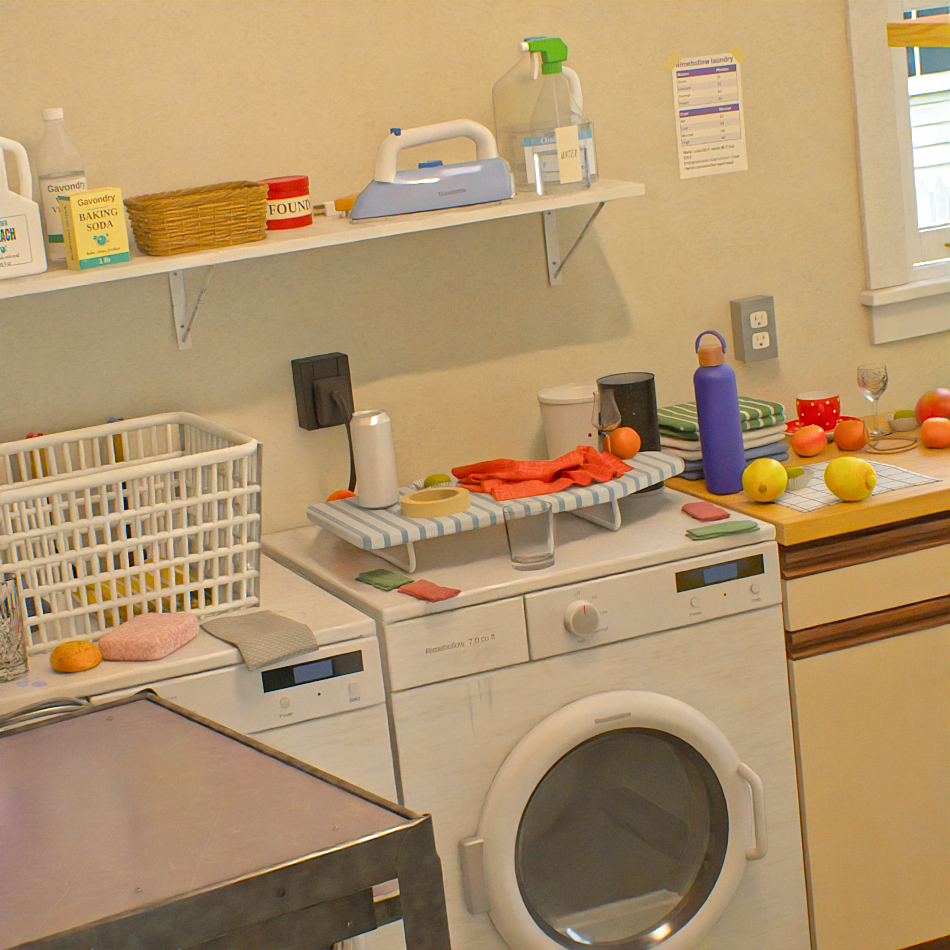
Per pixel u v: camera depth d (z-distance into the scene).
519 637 4.060
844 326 4.951
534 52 4.352
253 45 4.414
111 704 3.140
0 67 4.254
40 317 4.345
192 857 2.602
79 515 4.425
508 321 4.678
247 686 3.851
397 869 2.610
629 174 4.725
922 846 4.479
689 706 4.173
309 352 4.541
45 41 4.276
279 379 4.527
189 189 4.310
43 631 3.912
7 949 2.398
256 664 3.820
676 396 4.834
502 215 4.337
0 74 4.255
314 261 4.518
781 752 4.284
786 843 4.316
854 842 4.423
